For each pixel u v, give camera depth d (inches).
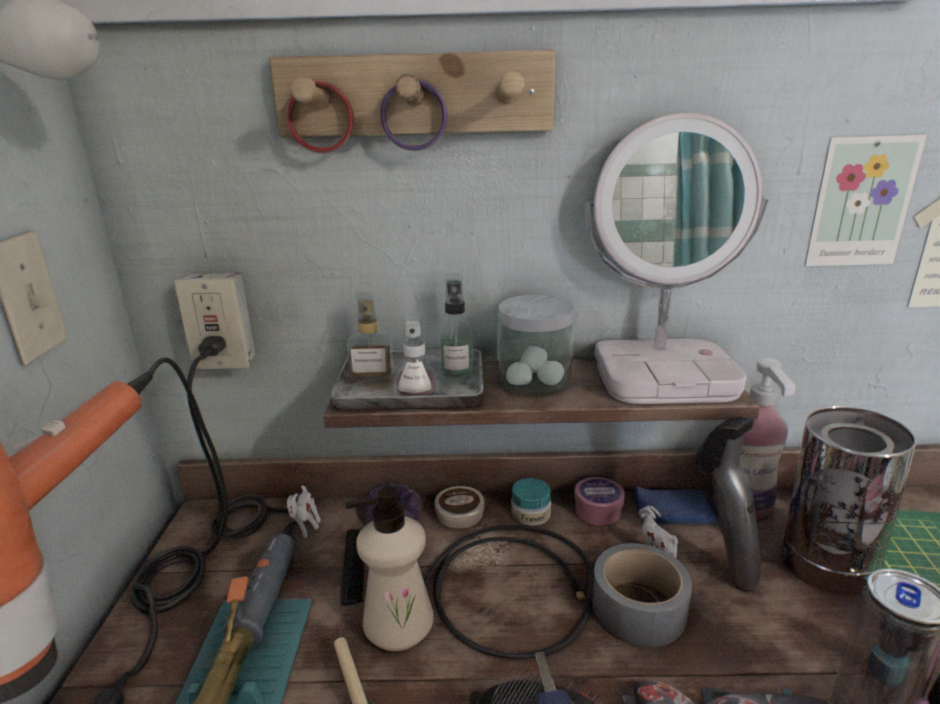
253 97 26.83
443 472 33.77
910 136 27.43
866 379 32.25
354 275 30.00
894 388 32.46
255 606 25.43
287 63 25.66
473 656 24.74
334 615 26.81
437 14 25.09
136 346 31.48
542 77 25.88
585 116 27.15
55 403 25.36
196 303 28.96
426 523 32.23
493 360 31.80
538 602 27.20
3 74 22.97
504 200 28.58
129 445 30.71
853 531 25.81
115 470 29.48
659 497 33.08
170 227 29.07
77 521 26.60
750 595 27.30
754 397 29.85
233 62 26.29
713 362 28.26
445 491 33.30
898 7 25.51
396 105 26.30
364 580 28.65
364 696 22.35
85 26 18.99
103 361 28.71
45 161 25.11
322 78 25.88
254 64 26.32
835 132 27.43
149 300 30.50
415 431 33.47
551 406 27.11
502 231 29.15
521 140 27.54
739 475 26.49
